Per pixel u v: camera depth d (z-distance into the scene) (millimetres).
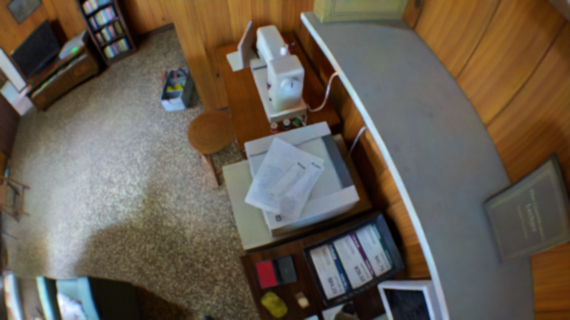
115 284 1174
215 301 1471
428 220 339
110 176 1831
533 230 212
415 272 866
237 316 1432
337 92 1218
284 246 957
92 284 912
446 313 272
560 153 206
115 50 2363
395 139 399
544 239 182
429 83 465
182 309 1419
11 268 1098
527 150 307
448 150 394
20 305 610
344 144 1240
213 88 1809
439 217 341
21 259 1227
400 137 402
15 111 1981
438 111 432
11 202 1520
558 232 150
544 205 189
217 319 1411
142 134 2020
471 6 328
